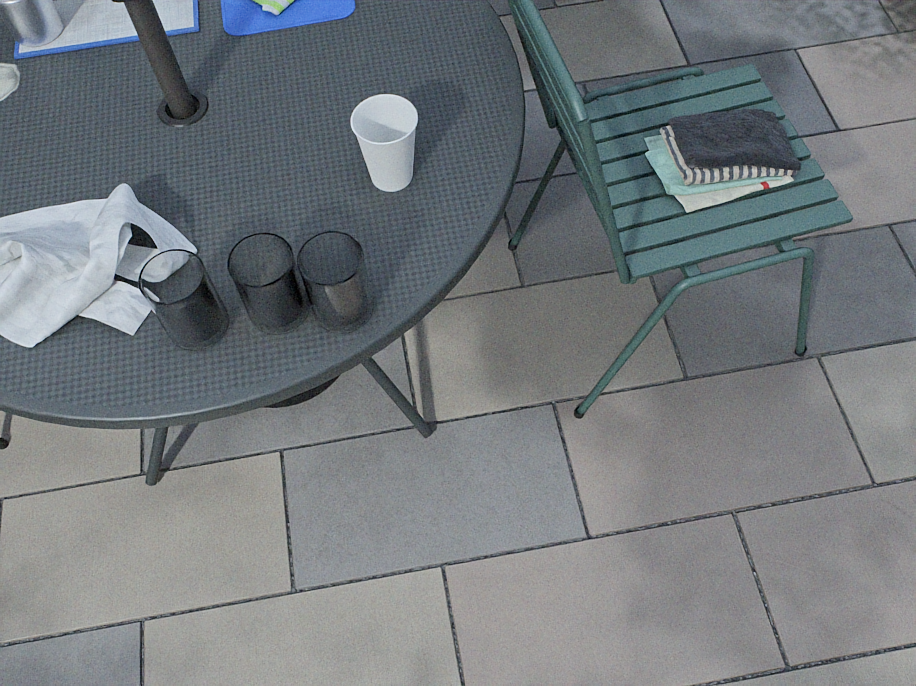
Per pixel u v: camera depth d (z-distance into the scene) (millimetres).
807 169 1526
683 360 1864
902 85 2224
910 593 1604
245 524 1725
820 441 1758
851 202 2049
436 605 1631
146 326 1110
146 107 1301
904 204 2039
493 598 1633
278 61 1337
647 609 1611
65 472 1797
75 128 1286
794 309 1913
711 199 1491
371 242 1160
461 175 1210
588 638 1590
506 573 1655
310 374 1065
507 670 1569
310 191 1207
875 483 1716
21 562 1707
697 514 1696
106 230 1100
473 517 1712
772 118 1577
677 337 1891
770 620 1597
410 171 1186
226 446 1810
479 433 1800
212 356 1084
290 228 1177
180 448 1812
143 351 1092
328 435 1812
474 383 1857
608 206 1243
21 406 1061
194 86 1318
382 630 1613
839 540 1658
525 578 1649
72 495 1771
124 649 1616
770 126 1545
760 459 1745
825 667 1548
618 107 1617
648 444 1771
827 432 1767
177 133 1272
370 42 1349
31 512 1757
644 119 1600
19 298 1102
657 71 2294
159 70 1208
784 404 1802
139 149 1260
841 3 2382
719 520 1687
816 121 2177
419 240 1158
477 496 1733
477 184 1200
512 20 2406
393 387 1707
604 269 1987
